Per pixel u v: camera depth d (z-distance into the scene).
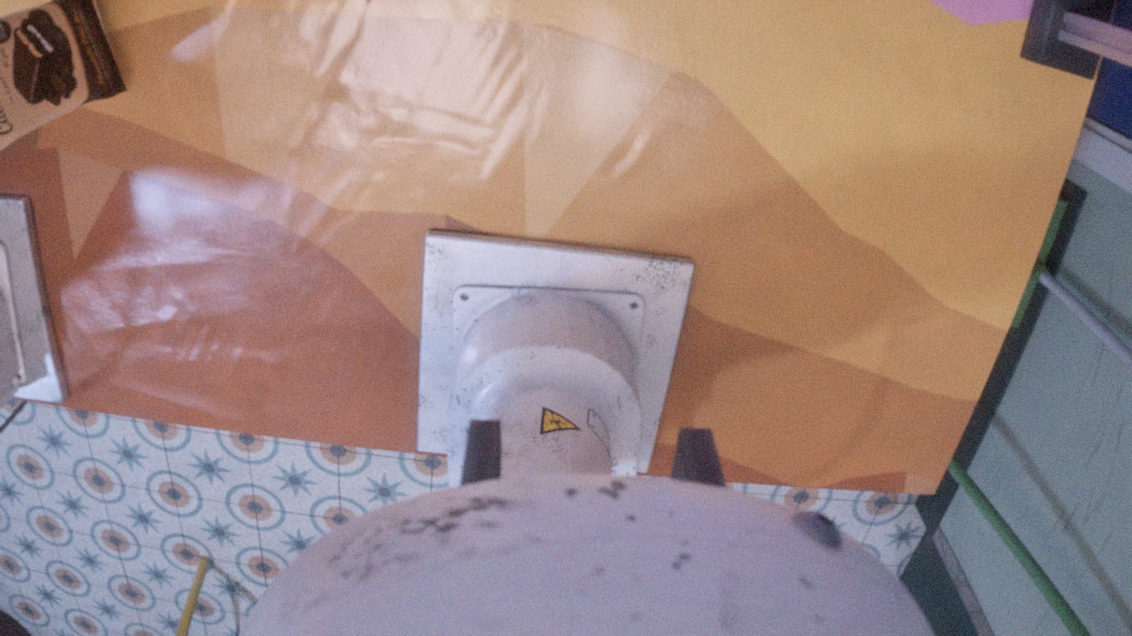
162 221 0.511
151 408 0.592
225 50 0.454
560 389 0.462
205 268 0.530
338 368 0.572
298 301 0.544
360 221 0.514
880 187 0.501
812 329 0.556
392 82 0.468
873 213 0.511
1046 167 0.490
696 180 0.501
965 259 0.527
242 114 0.475
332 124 0.480
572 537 0.063
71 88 0.393
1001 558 1.325
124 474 1.635
